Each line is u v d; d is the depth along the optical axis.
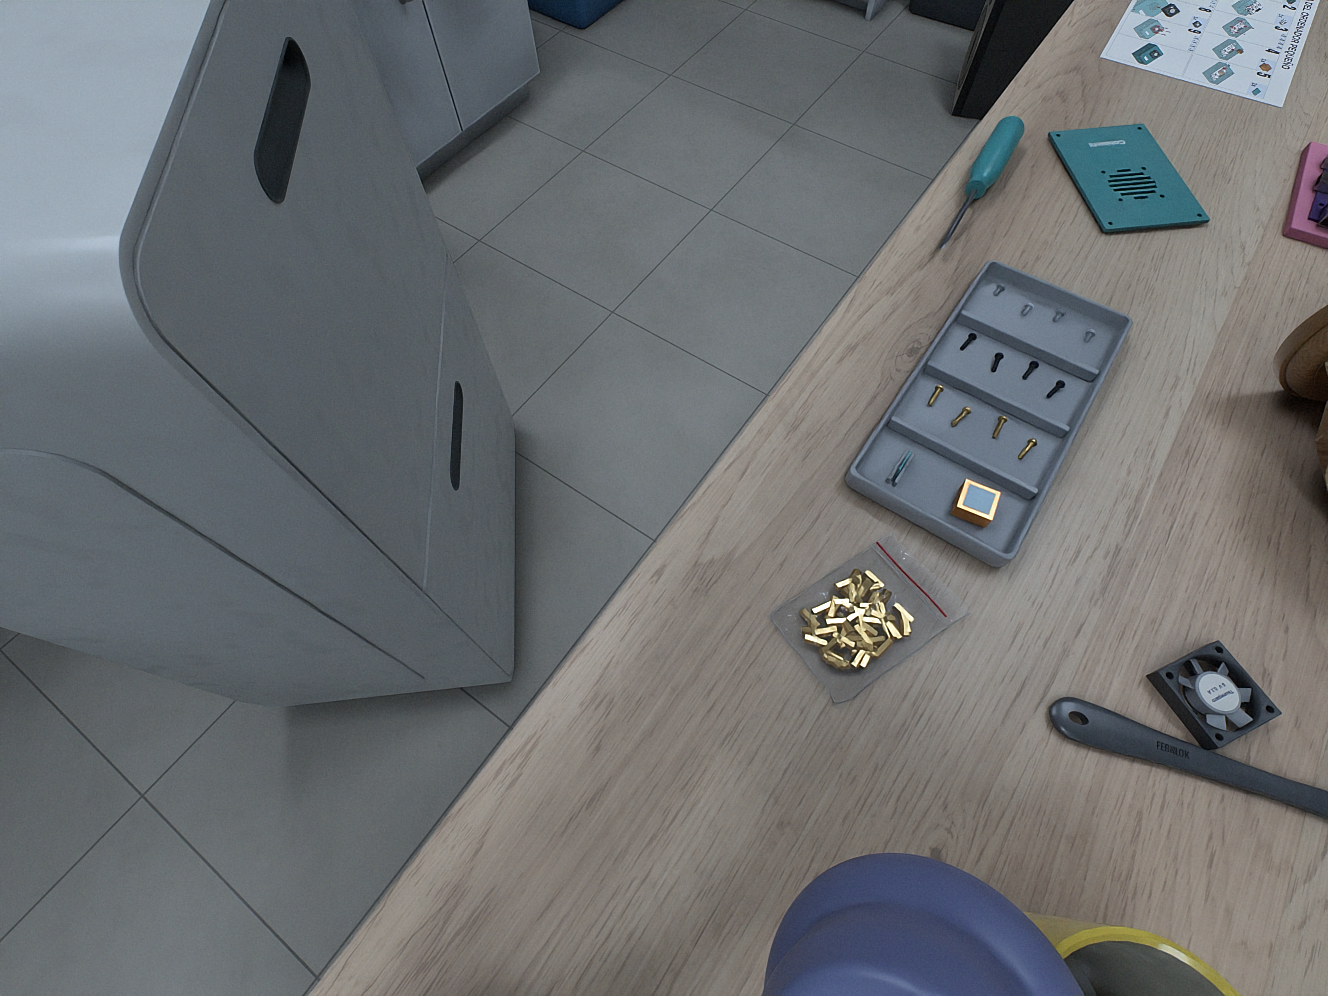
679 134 1.735
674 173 1.665
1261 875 0.299
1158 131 0.540
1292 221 0.479
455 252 1.547
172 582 0.570
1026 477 0.391
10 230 0.320
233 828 0.993
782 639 0.352
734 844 0.308
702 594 0.364
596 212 1.603
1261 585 0.362
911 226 0.495
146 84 0.374
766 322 1.434
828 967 0.154
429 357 0.786
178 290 0.355
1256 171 0.516
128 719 1.069
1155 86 0.568
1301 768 0.320
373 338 0.618
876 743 0.327
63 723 1.068
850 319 0.454
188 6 0.410
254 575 0.575
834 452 0.405
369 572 0.604
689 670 0.345
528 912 0.297
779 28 1.954
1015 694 0.337
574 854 0.307
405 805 1.003
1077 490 0.390
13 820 1.004
